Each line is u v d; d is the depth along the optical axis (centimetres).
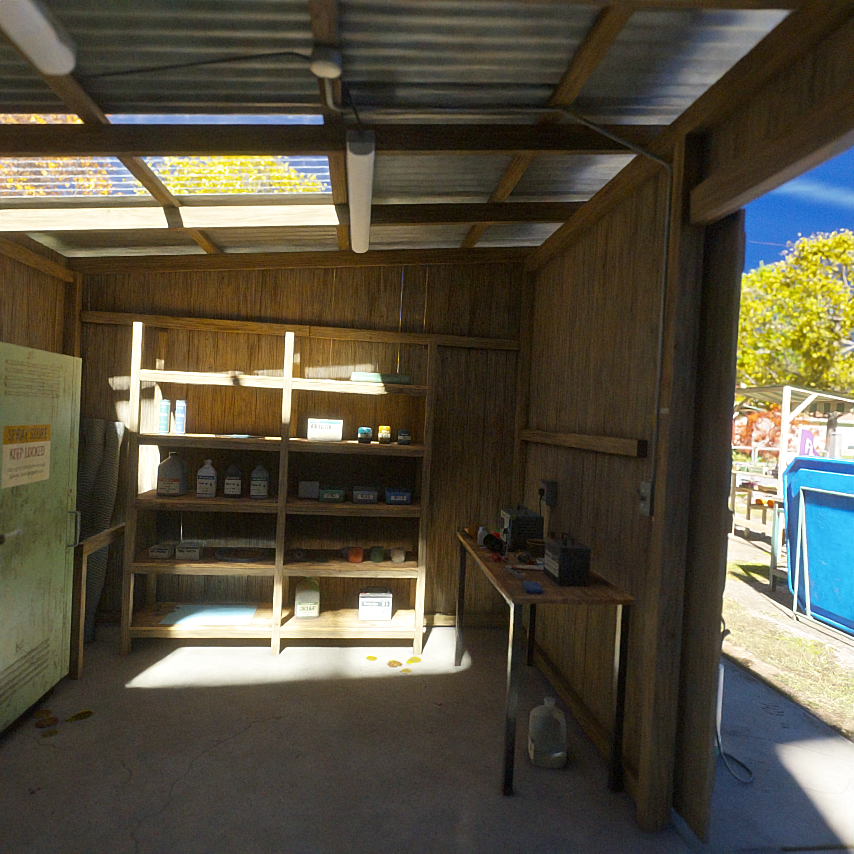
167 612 347.4
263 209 289.4
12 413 224.8
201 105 205.4
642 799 204.5
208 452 371.3
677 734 208.6
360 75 191.1
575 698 279.1
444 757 240.0
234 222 287.8
